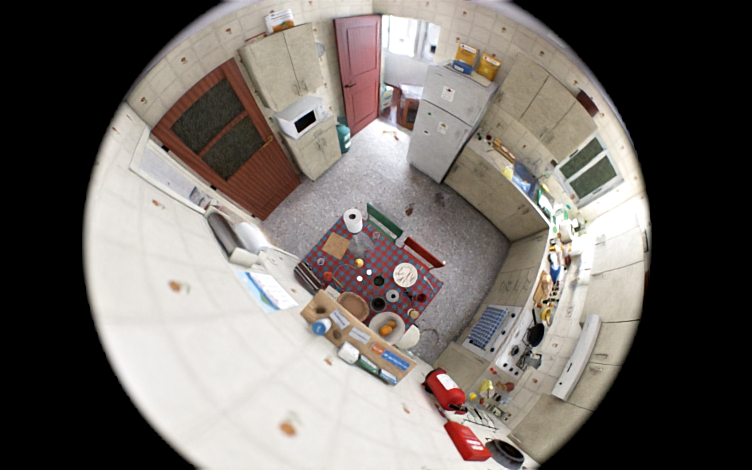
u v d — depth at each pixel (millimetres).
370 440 260
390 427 354
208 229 643
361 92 1950
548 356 835
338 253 1447
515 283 1527
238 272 622
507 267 1880
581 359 314
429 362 1870
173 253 310
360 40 1110
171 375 94
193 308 266
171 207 416
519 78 615
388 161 2525
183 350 159
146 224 230
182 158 790
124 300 76
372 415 386
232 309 410
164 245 284
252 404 189
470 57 819
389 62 2455
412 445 282
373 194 2394
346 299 1362
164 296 197
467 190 2107
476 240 2228
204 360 188
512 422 586
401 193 2394
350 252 1452
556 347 808
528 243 1675
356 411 371
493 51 647
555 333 934
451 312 2018
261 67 698
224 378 194
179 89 385
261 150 1496
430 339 1947
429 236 2250
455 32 684
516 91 753
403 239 2245
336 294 1368
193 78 419
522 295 1290
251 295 572
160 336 127
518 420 551
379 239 1473
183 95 423
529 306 1152
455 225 2281
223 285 461
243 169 1473
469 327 1802
